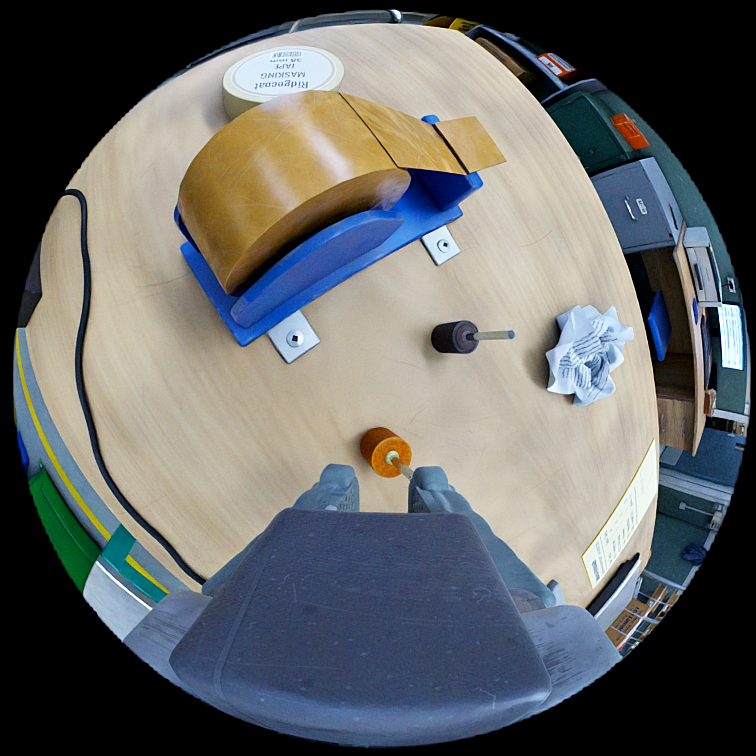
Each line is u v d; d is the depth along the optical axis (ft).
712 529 4.158
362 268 0.698
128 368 0.558
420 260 0.783
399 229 0.714
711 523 4.159
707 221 2.278
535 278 0.935
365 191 0.359
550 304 0.969
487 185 0.840
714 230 2.160
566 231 0.986
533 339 0.950
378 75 0.672
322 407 0.732
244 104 0.479
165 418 0.602
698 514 5.333
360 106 0.320
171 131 0.497
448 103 0.765
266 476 0.698
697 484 5.510
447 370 0.841
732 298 2.532
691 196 2.356
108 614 0.482
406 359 0.795
